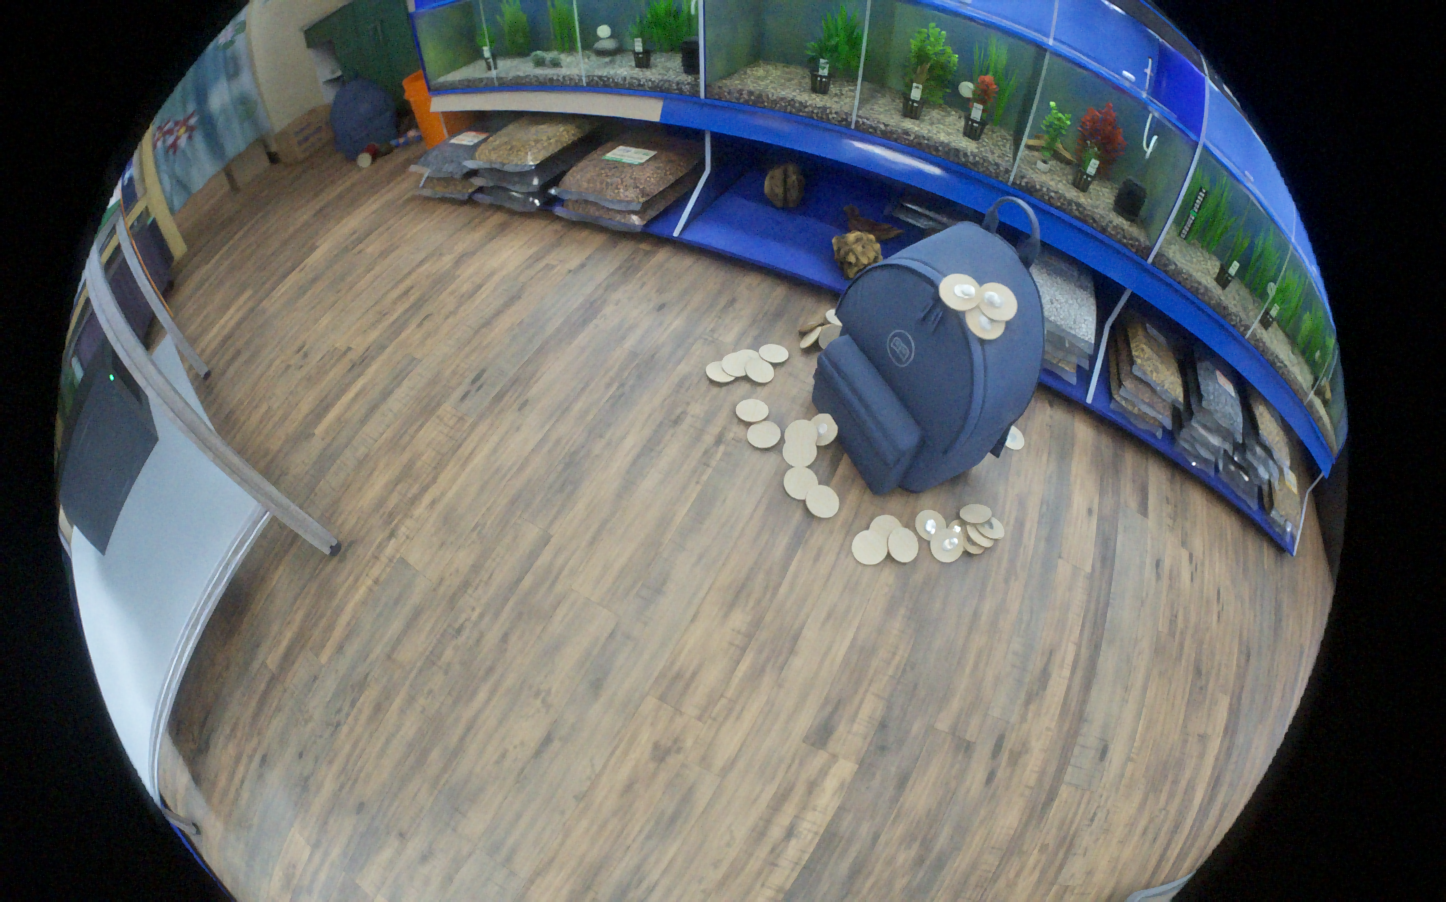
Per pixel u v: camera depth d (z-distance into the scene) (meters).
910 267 0.645
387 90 1.756
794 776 0.611
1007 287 0.576
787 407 0.925
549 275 1.136
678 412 0.922
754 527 0.807
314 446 0.902
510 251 1.198
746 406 0.919
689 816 0.584
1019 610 0.716
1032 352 0.595
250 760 0.549
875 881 0.515
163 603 0.474
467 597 0.748
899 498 0.828
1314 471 0.755
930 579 0.753
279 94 1.639
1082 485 0.829
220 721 0.575
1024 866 0.487
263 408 0.967
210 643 0.657
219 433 0.934
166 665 0.419
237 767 0.532
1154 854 0.409
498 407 0.937
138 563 0.502
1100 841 0.475
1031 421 0.907
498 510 0.826
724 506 0.827
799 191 1.139
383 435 0.911
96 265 0.165
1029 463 0.857
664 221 1.160
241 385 1.016
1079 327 0.806
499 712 0.656
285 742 0.585
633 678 0.689
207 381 1.041
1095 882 0.427
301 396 0.978
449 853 0.531
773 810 0.586
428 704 0.655
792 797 0.595
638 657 0.705
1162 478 0.830
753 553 0.785
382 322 1.088
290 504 0.645
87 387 0.402
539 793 0.596
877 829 0.560
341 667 0.672
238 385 1.017
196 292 1.349
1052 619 0.702
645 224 1.155
